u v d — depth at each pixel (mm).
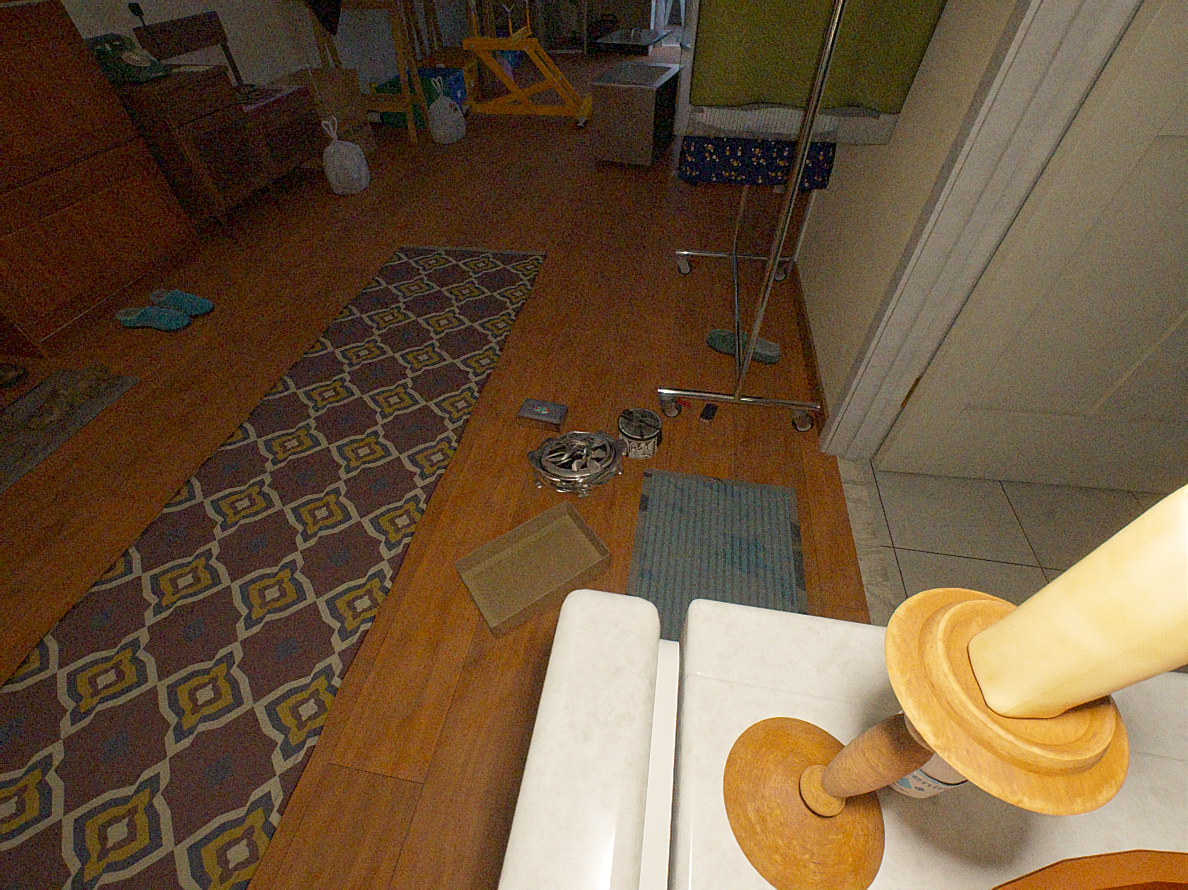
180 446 1515
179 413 1615
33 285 1728
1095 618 72
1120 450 1255
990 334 1073
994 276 988
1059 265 955
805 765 193
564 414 1525
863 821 185
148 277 2154
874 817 188
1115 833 188
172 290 2036
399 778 930
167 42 2335
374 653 1086
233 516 1332
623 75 3051
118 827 882
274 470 1440
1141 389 1125
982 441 1287
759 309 1257
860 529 1285
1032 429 1240
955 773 167
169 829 879
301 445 1506
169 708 1013
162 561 1240
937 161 1001
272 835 871
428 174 3036
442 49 4673
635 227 2502
